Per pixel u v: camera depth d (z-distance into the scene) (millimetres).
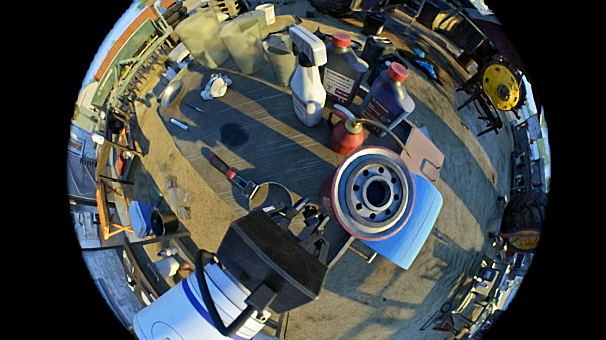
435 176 729
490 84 663
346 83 334
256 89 451
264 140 418
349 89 351
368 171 182
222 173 401
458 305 637
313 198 392
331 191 173
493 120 904
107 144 529
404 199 170
